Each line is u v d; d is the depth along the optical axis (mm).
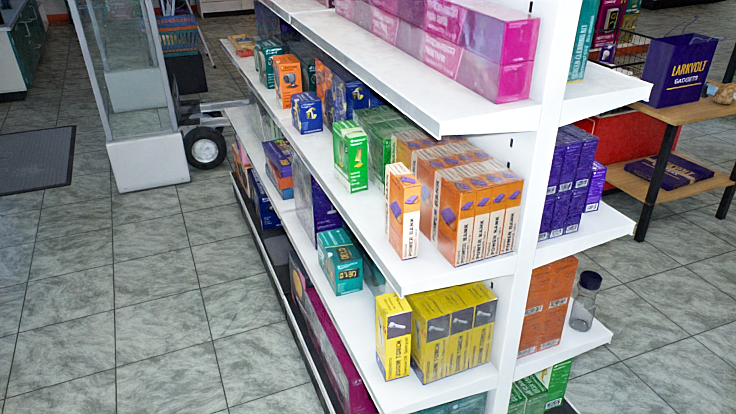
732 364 1990
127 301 2296
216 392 1887
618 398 1859
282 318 2198
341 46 1306
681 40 2459
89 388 1910
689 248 2598
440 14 1076
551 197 1115
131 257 2562
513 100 974
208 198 3029
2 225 2806
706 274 2430
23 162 3405
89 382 1932
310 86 1807
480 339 1272
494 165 1100
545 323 1313
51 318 2214
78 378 1949
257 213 2559
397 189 1059
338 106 1556
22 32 4564
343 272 1506
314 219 1674
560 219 1157
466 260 1092
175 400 1861
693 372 1957
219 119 3284
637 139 2863
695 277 2413
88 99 4387
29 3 5202
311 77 1794
